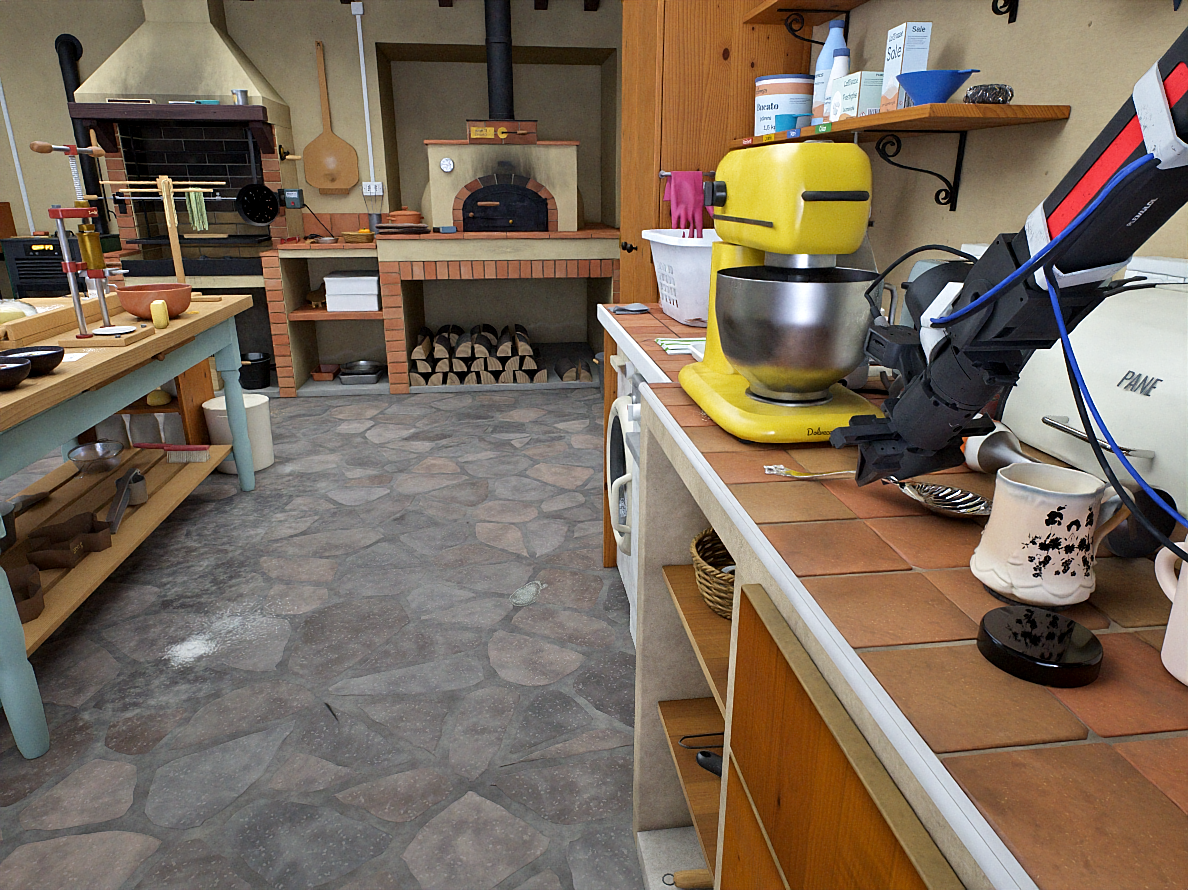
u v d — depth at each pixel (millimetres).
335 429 4050
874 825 440
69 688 1959
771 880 625
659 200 2278
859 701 498
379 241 4426
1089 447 826
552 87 5588
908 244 1720
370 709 1882
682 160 2241
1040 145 1294
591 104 5659
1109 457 799
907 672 496
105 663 2062
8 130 4583
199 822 1547
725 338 954
